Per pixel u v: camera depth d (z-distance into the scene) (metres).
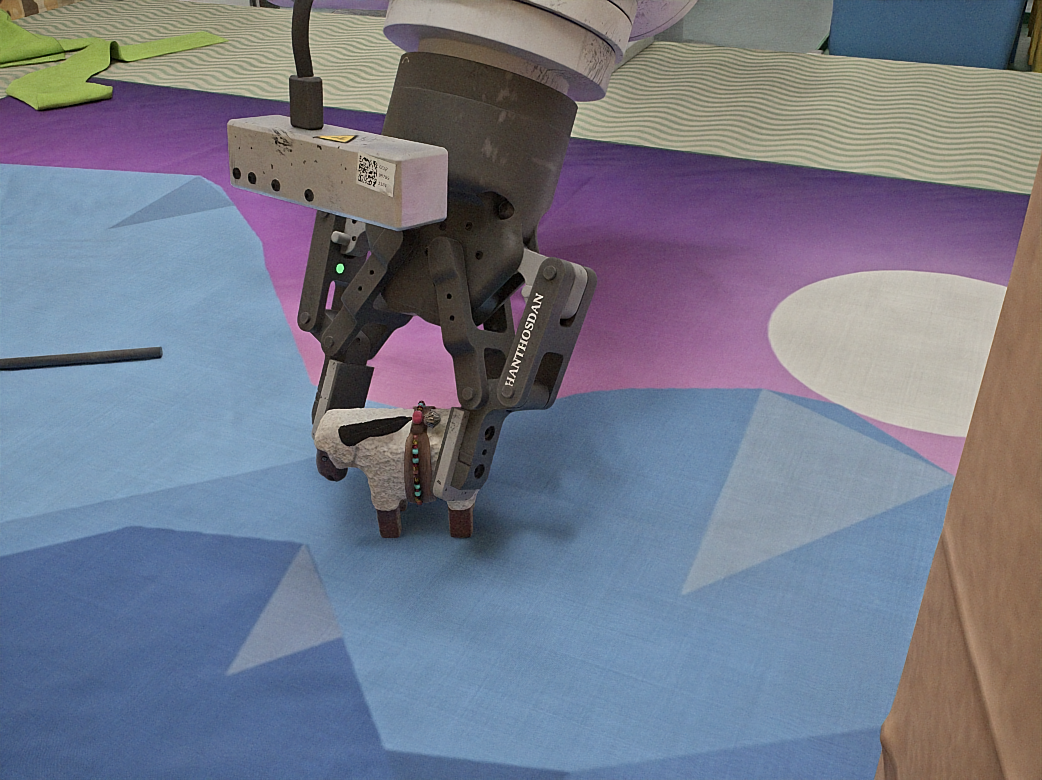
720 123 0.917
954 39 1.669
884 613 0.405
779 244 0.697
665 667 0.385
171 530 0.460
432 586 0.425
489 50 0.387
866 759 0.348
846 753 0.350
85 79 1.090
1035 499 0.171
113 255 0.713
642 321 0.611
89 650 0.400
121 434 0.526
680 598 0.415
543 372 0.404
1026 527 0.174
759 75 1.040
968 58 1.675
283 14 1.338
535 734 0.361
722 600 0.413
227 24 1.299
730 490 0.473
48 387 0.567
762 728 0.360
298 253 0.707
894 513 0.456
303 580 0.430
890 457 0.491
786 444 0.502
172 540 0.455
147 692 0.382
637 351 0.582
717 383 0.551
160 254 0.712
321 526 0.460
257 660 0.393
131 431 0.528
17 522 0.468
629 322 0.611
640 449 0.502
